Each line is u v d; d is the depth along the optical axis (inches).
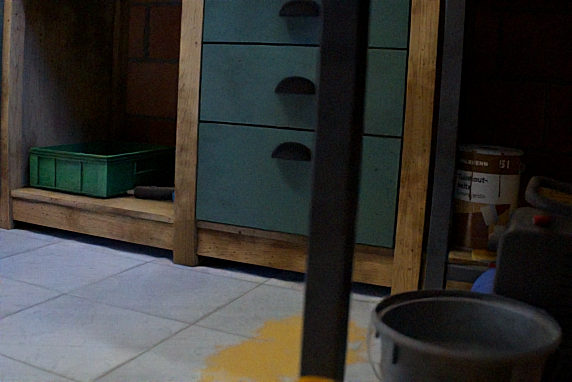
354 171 25.72
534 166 72.69
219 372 41.11
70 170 73.22
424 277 56.07
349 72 24.71
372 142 55.90
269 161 59.83
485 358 25.91
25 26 73.68
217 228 63.21
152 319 49.77
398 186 55.79
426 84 53.51
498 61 72.90
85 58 84.50
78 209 70.01
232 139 61.03
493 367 26.43
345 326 27.01
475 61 73.88
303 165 58.59
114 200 71.37
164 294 55.85
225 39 60.12
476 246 56.75
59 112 81.17
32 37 75.01
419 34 53.22
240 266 65.86
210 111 61.59
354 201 26.15
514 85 72.51
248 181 60.89
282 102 58.66
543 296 37.35
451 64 49.57
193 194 63.35
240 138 60.69
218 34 60.34
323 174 25.59
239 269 64.79
